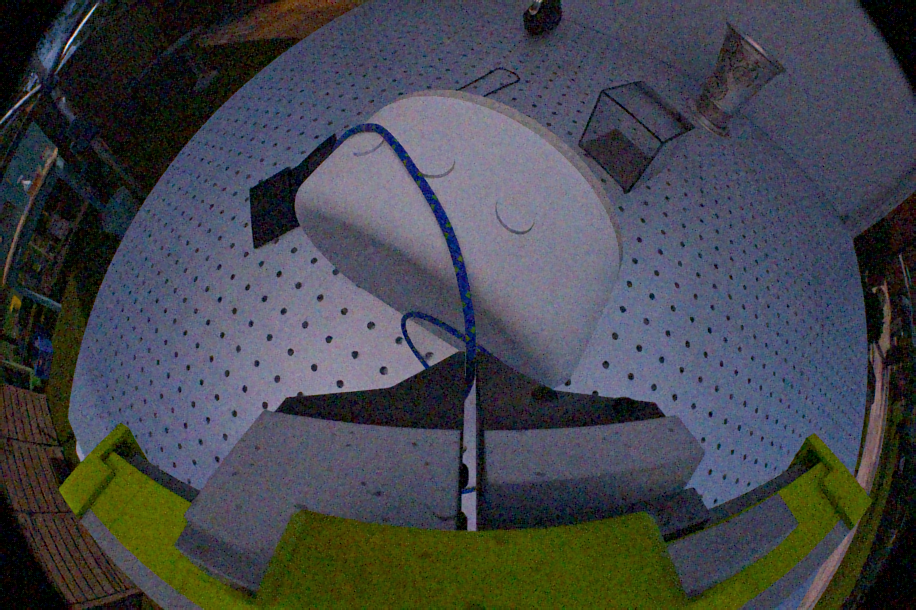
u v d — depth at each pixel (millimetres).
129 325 219
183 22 2153
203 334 221
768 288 251
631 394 216
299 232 252
